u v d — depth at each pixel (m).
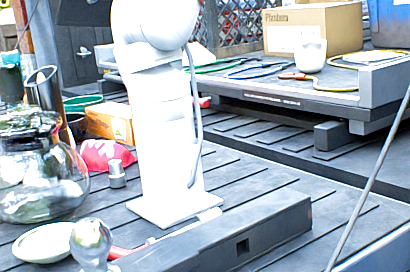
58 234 0.706
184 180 0.734
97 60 1.834
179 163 0.723
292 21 1.545
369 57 1.349
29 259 0.625
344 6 1.501
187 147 0.729
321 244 0.640
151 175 0.731
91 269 0.489
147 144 0.717
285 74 1.266
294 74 1.256
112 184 0.888
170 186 0.720
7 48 4.744
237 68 1.469
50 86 0.908
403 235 0.662
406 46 1.510
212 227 0.599
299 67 1.283
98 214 0.796
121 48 0.694
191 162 0.737
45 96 0.905
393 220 0.683
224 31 1.743
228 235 0.577
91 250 0.474
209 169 0.936
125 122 1.124
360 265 0.611
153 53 0.683
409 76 0.956
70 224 0.708
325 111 0.990
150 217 0.738
